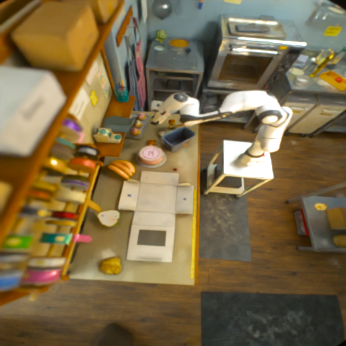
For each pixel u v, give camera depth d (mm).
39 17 485
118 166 1207
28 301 1596
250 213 2087
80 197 693
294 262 1858
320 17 1652
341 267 1856
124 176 1202
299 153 2541
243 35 1548
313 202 1896
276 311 1647
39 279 543
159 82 2162
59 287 1657
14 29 472
